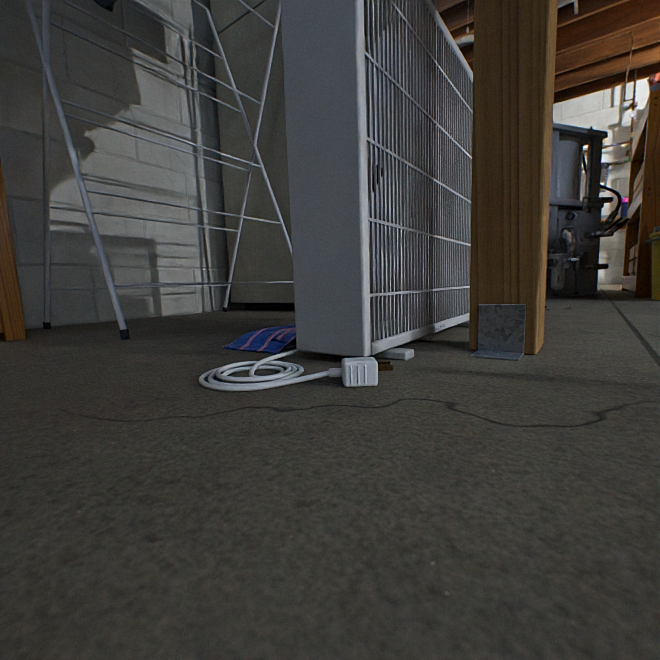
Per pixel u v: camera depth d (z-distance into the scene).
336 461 0.210
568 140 1.811
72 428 0.276
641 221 1.615
